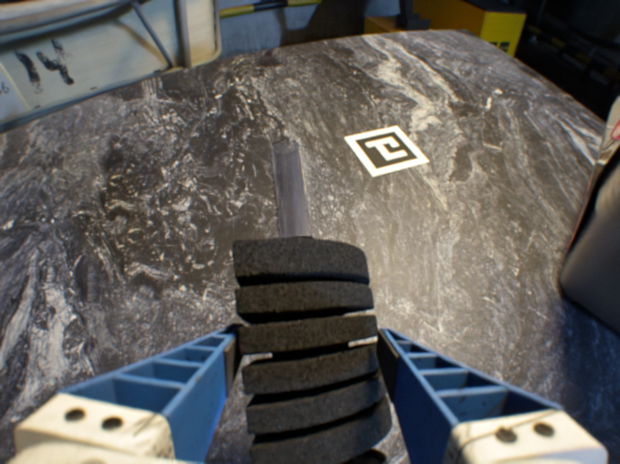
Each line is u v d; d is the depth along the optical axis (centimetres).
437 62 65.4
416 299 32.4
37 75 77.5
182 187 42.7
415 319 31.1
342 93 56.3
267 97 55.9
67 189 43.6
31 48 71.3
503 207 39.7
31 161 48.7
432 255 35.5
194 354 10.2
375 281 33.8
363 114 52.1
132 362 28.6
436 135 48.7
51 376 27.1
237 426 25.5
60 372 27.5
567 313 30.4
